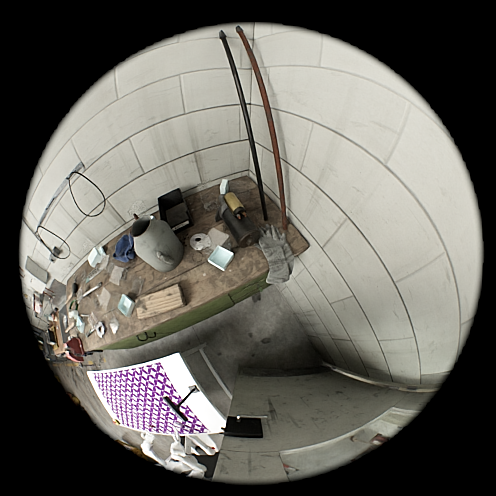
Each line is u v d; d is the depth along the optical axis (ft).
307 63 0.436
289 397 1.940
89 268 2.000
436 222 0.450
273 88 1.108
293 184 2.124
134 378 1.810
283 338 4.597
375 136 0.650
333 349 3.047
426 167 0.344
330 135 1.076
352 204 1.348
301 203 2.188
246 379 2.977
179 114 1.362
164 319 1.777
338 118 0.842
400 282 1.023
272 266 2.164
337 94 0.609
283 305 5.154
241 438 0.694
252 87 1.333
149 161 1.775
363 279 1.599
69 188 0.826
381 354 1.394
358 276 1.675
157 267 1.902
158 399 1.665
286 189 2.351
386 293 1.255
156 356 3.940
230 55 0.494
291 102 1.124
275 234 2.375
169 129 1.506
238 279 2.111
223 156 2.537
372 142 0.721
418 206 0.601
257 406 1.618
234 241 2.394
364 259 1.487
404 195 0.706
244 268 2.190
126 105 0.651
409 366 0.705
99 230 1.980
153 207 2.610
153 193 2.348
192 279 2.083
